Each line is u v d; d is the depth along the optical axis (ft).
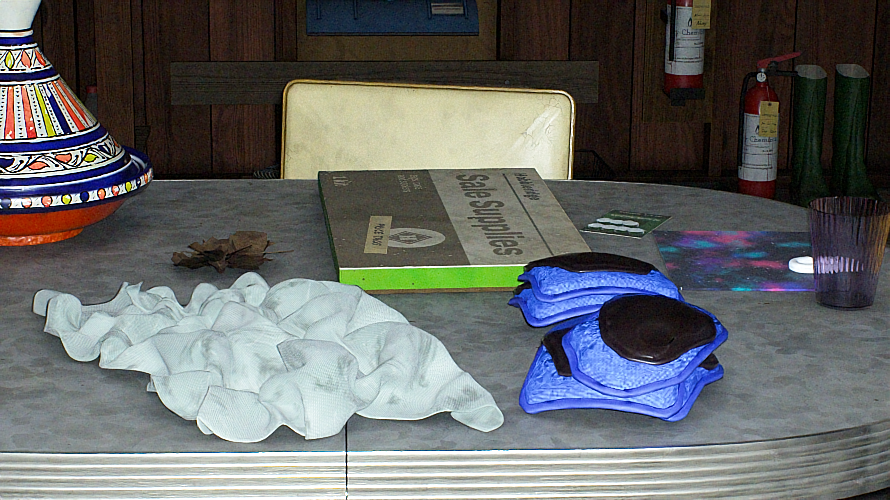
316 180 8.324
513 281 6.762
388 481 5.336
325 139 8.677
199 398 5.523
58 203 7.012
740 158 18.375
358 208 7.469
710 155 18.808
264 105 18.660
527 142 8.535
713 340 5.638
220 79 18.195
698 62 18.132
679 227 7.635
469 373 5.946
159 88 18.544
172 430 5.457
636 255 7.240
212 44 18.470
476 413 5.547
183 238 7.405
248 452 5.298
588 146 19.003
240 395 5.532
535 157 8.536
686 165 19.123
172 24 18.394
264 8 18.417
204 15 18.395
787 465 5.446
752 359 6.101
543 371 5.631
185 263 6.906
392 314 5.986
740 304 6.660
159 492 5.304
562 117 8.521
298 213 7.784
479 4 18.532
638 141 19.023
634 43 18.768
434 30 17.662
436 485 5.339
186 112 18.624
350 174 8.005
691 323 5.640
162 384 5.528
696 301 6.689
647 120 18.610
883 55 18.982
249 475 5.305
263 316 5.820
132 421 5.522
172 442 5.369
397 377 5.597
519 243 7.008
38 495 5.306
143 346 5.881
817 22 18.853
